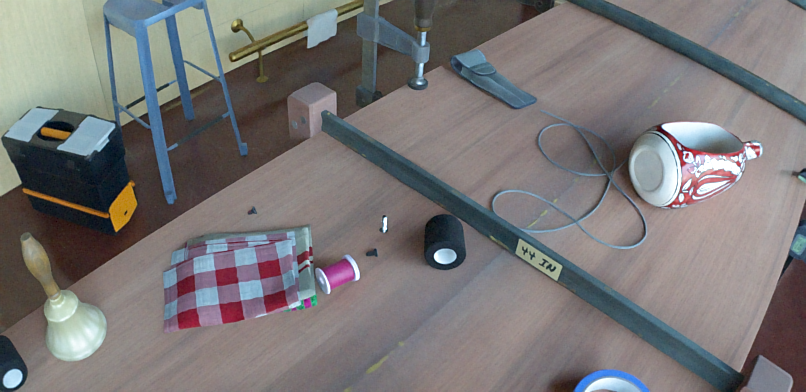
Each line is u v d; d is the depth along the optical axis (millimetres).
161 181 2386
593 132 949
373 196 815
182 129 2646
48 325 612
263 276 682
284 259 699
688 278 735
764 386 550
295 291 655
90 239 2129
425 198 817
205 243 716
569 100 1019
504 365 634
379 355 636
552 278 723
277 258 702
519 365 635
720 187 802
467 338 658
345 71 3053
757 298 712
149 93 2010
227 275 679
